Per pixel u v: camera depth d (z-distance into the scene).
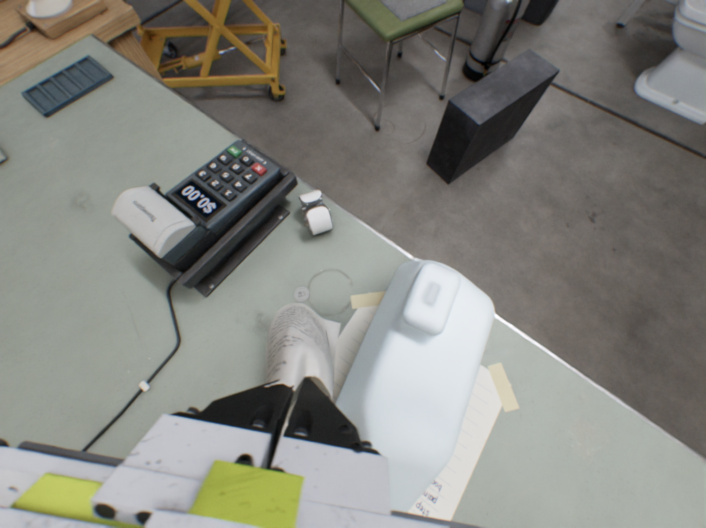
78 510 0.085
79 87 0.533
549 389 0.362
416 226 1.296
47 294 0.402
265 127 1.496
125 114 0.520
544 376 0.367
